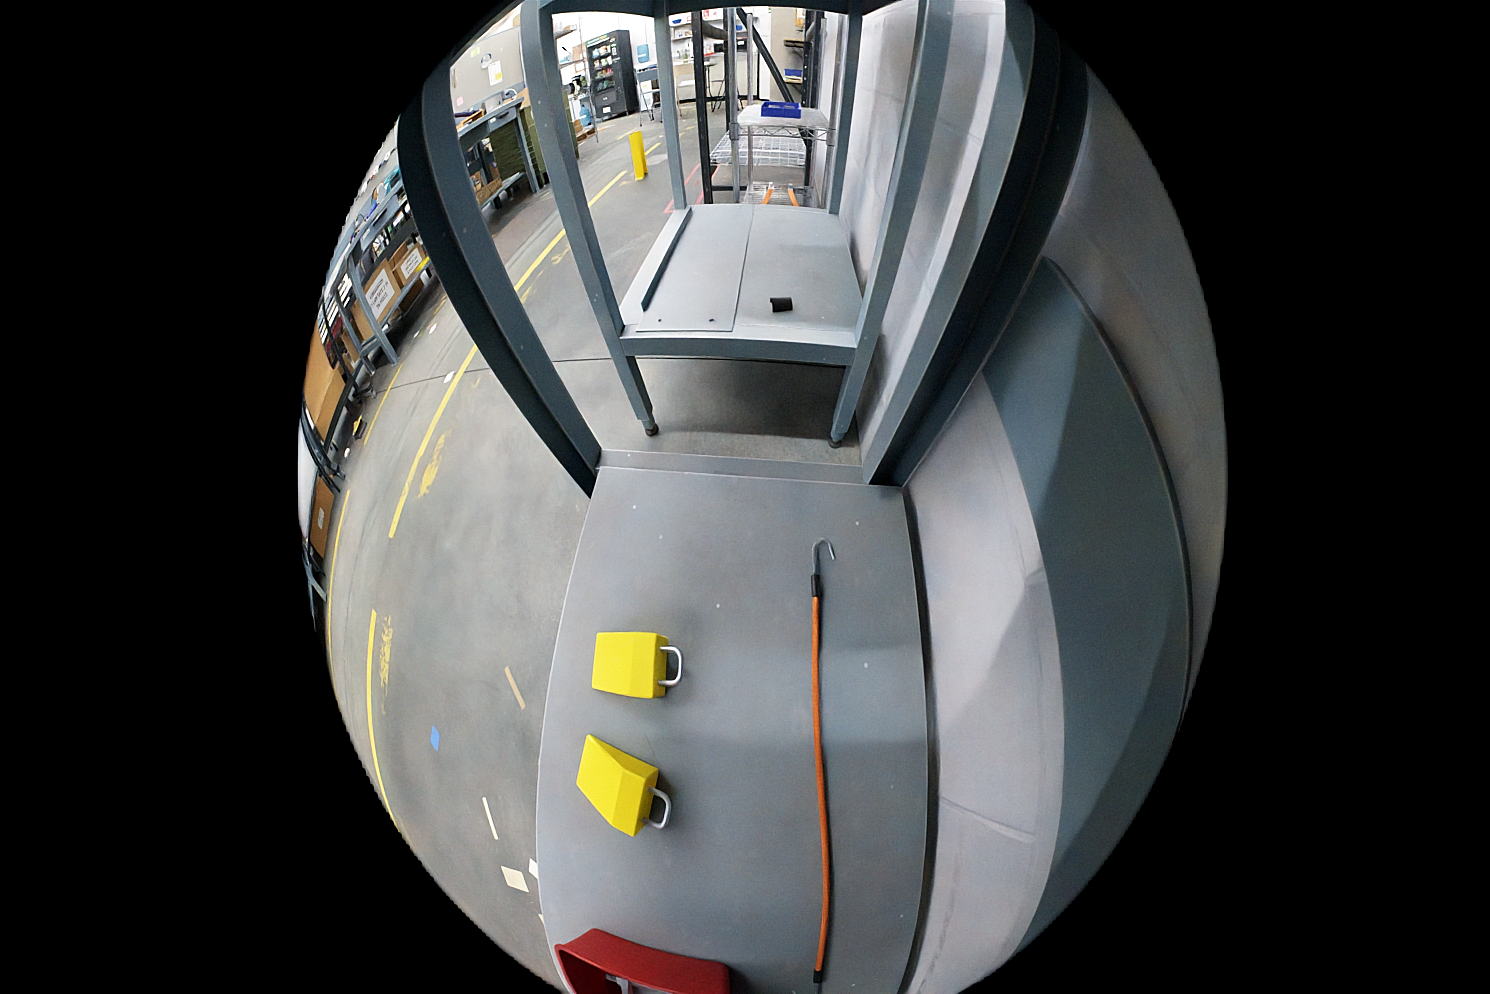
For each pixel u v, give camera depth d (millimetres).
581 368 905
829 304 593
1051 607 182
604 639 332
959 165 287
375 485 683
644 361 913
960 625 312
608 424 801
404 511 648
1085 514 142
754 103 4355
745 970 162
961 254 208
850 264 677
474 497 688
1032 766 157
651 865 230
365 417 875
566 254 1317
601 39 3151
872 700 322
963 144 267
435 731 391
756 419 812
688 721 311
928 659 373
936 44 173
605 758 261
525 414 376
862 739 302
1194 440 53
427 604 534
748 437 785
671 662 340
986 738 228
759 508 433
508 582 593
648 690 284
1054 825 103
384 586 521
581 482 536
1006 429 232
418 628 499
